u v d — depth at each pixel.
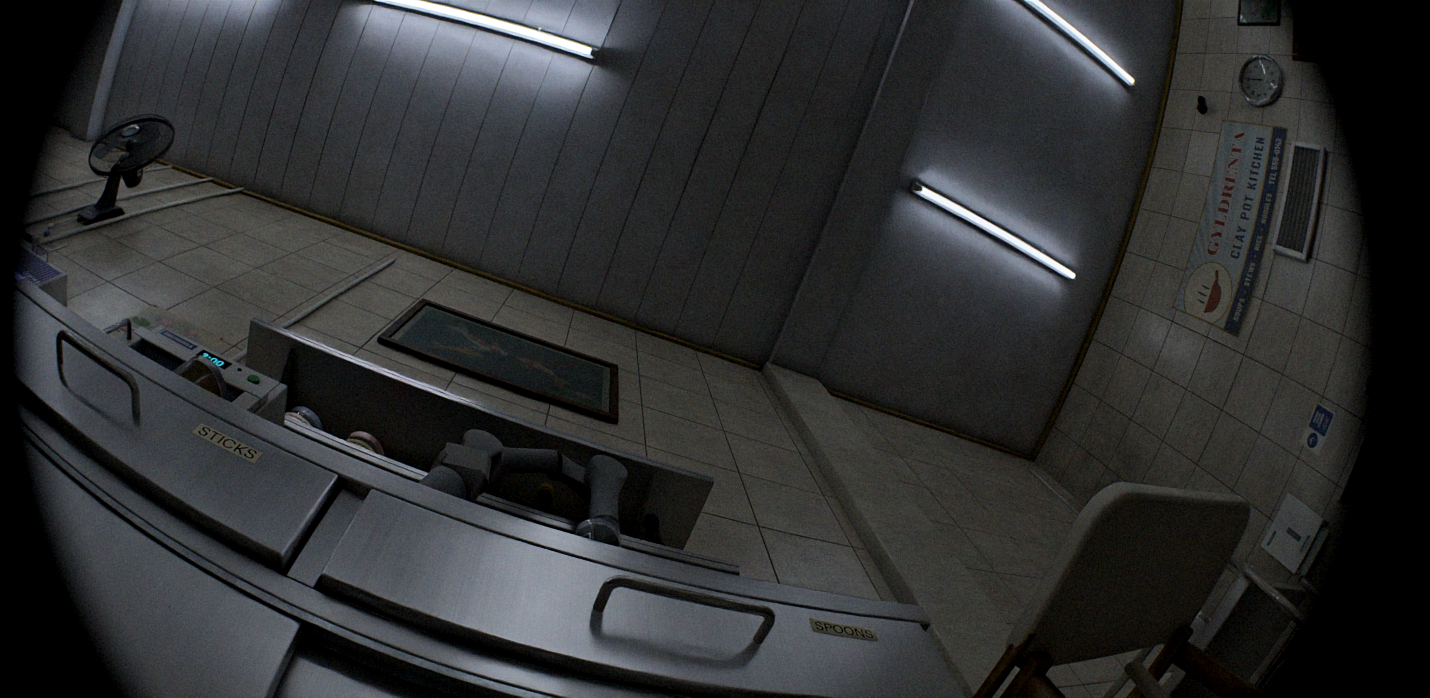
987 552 1.982
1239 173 2.322
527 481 1.294
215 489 0.367
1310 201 1.751
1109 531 0.491
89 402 0.338
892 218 3.064
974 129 2.971
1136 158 3.118
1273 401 1.893
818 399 2.851
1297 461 1.648
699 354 3.051
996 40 2.836
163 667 0.216
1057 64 2.901
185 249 1.689
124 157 1.568
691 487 1.340
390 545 0.426
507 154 2.764
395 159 2.695
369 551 0.407
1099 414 3.137
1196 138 2.695
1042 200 3.127
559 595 0.461
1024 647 0.524
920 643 0.556
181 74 2.323
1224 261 2.395
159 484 0.329
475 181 2.780
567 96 2.720
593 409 1.929
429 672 0.357
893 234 3.089
